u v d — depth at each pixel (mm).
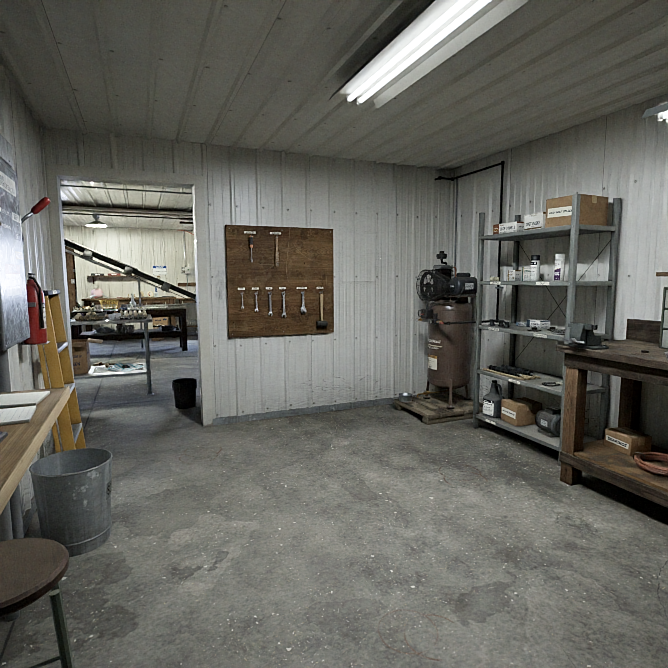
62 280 3613
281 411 4426
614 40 2244
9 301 1692
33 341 2528
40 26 2069
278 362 4382
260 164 4128
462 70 2562
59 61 2406
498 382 4401
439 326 4354
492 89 2822
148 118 3251
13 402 1369
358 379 4734
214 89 2806
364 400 4787
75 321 4916
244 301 4162
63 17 2029
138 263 10458
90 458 2469
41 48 2301
